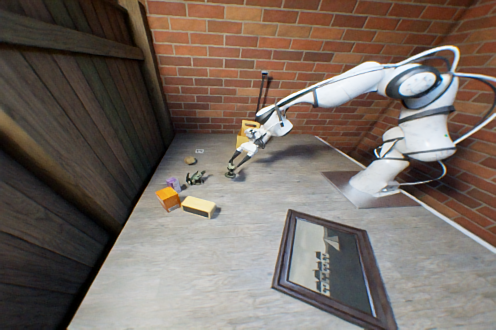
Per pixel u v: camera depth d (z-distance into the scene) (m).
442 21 1.033
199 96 1.295
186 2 0.908
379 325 0.369
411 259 0.520
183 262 0.486
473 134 0.975
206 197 0.737
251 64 1.150
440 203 1.121
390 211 0.703
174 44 1.043
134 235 0.558
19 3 0.411
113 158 0.781
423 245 0.565
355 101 1.400
